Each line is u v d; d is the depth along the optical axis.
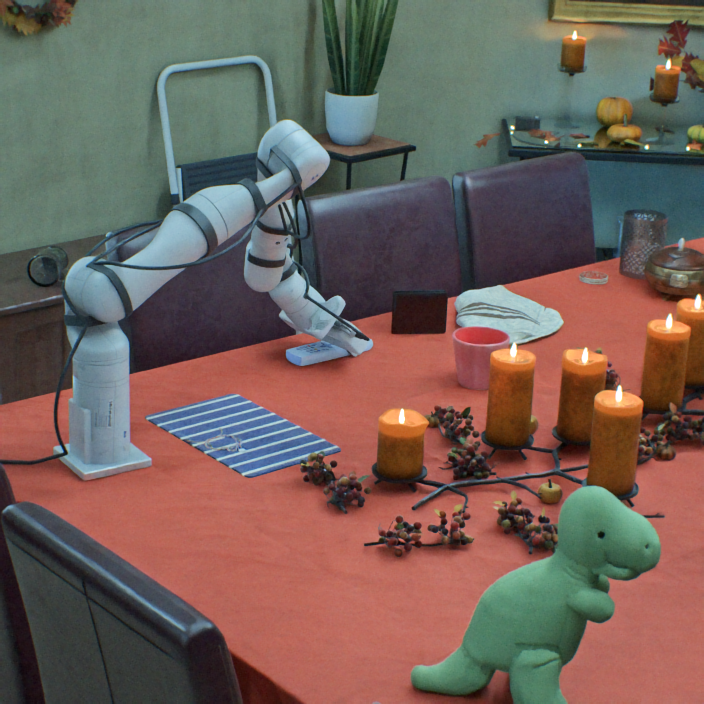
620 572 2.044
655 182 5.606
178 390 3.096
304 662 2.197
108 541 2.504
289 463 2.796
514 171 3.888
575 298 3.706
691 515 2.668
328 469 2.697
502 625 2.067
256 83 5.229
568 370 2.836
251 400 3.063
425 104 5.550
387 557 2.491
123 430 2.739
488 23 5.452
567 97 5.522
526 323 3.437
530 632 2.056
